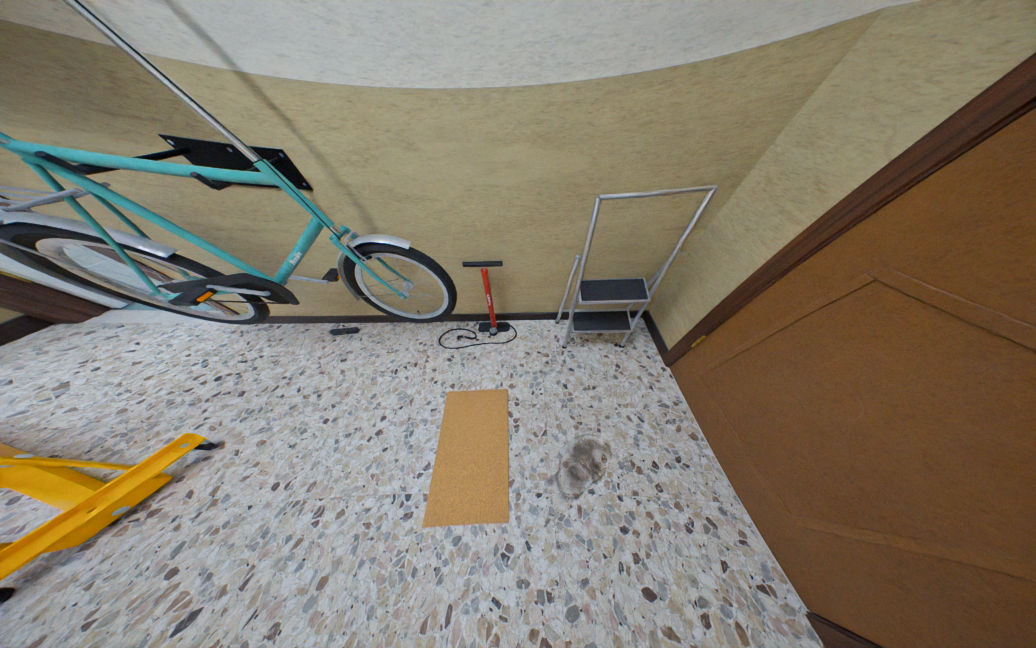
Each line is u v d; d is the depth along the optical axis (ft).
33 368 5.081
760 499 3.008
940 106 2.003
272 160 2.913
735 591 2.821
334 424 4.079
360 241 2.818
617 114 2.585
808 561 2.677
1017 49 1.848
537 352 4.854
